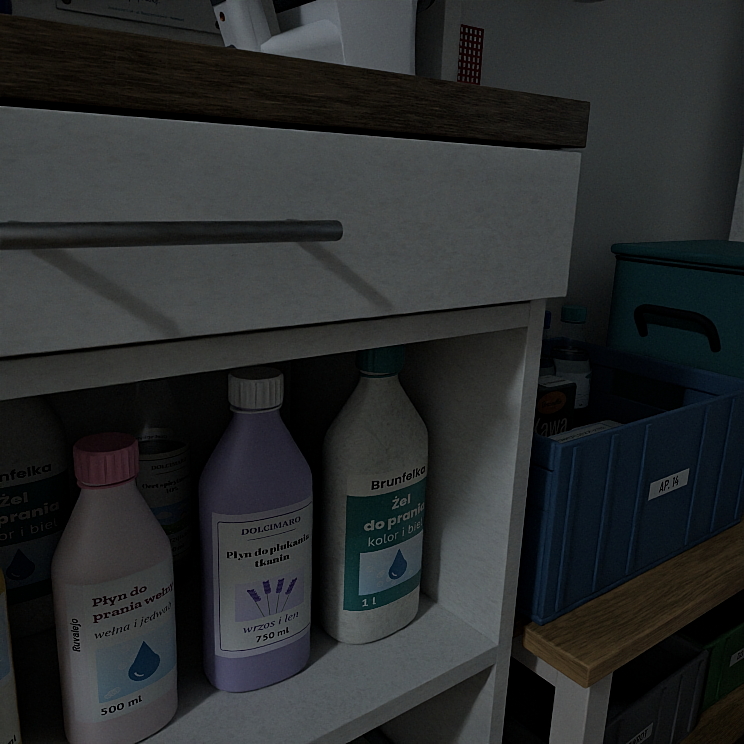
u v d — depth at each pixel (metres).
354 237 0.390
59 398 0.660
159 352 0.357
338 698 0.527
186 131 0.321
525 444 0.556
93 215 0.305
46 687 0.527
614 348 1.010
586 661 0.586
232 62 0.326
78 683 0.450
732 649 0.973
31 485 0.554
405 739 0.721
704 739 0.918
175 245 0.330
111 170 0.306
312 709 0.515
